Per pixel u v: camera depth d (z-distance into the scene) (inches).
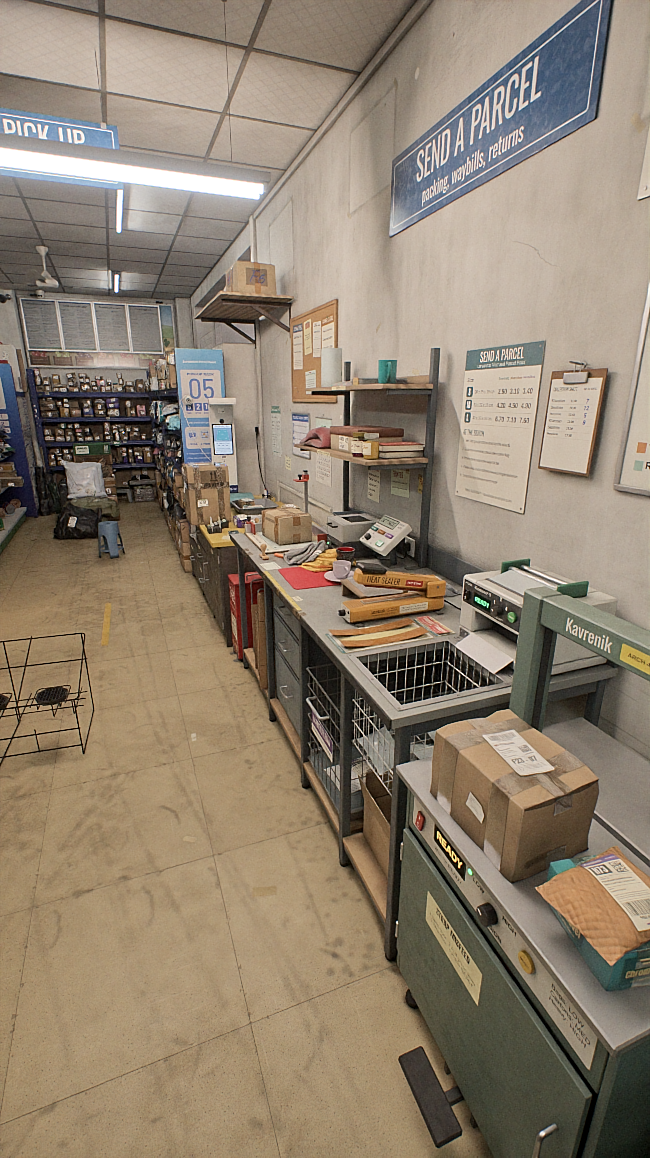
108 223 185.27
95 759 98.03
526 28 63.65
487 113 70.90
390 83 92.28
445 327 85.64
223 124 118.52
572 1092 32.40
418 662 89.56
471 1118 46.24
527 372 69.77
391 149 94.43
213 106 111.16
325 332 130.93
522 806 35.81
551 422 65.90
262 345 186.68
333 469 137.89
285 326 155.39
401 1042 54.97
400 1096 50.72
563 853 38.90
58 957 63.33
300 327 147.10
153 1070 52.68
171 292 306.87
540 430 69.06
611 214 56.12
